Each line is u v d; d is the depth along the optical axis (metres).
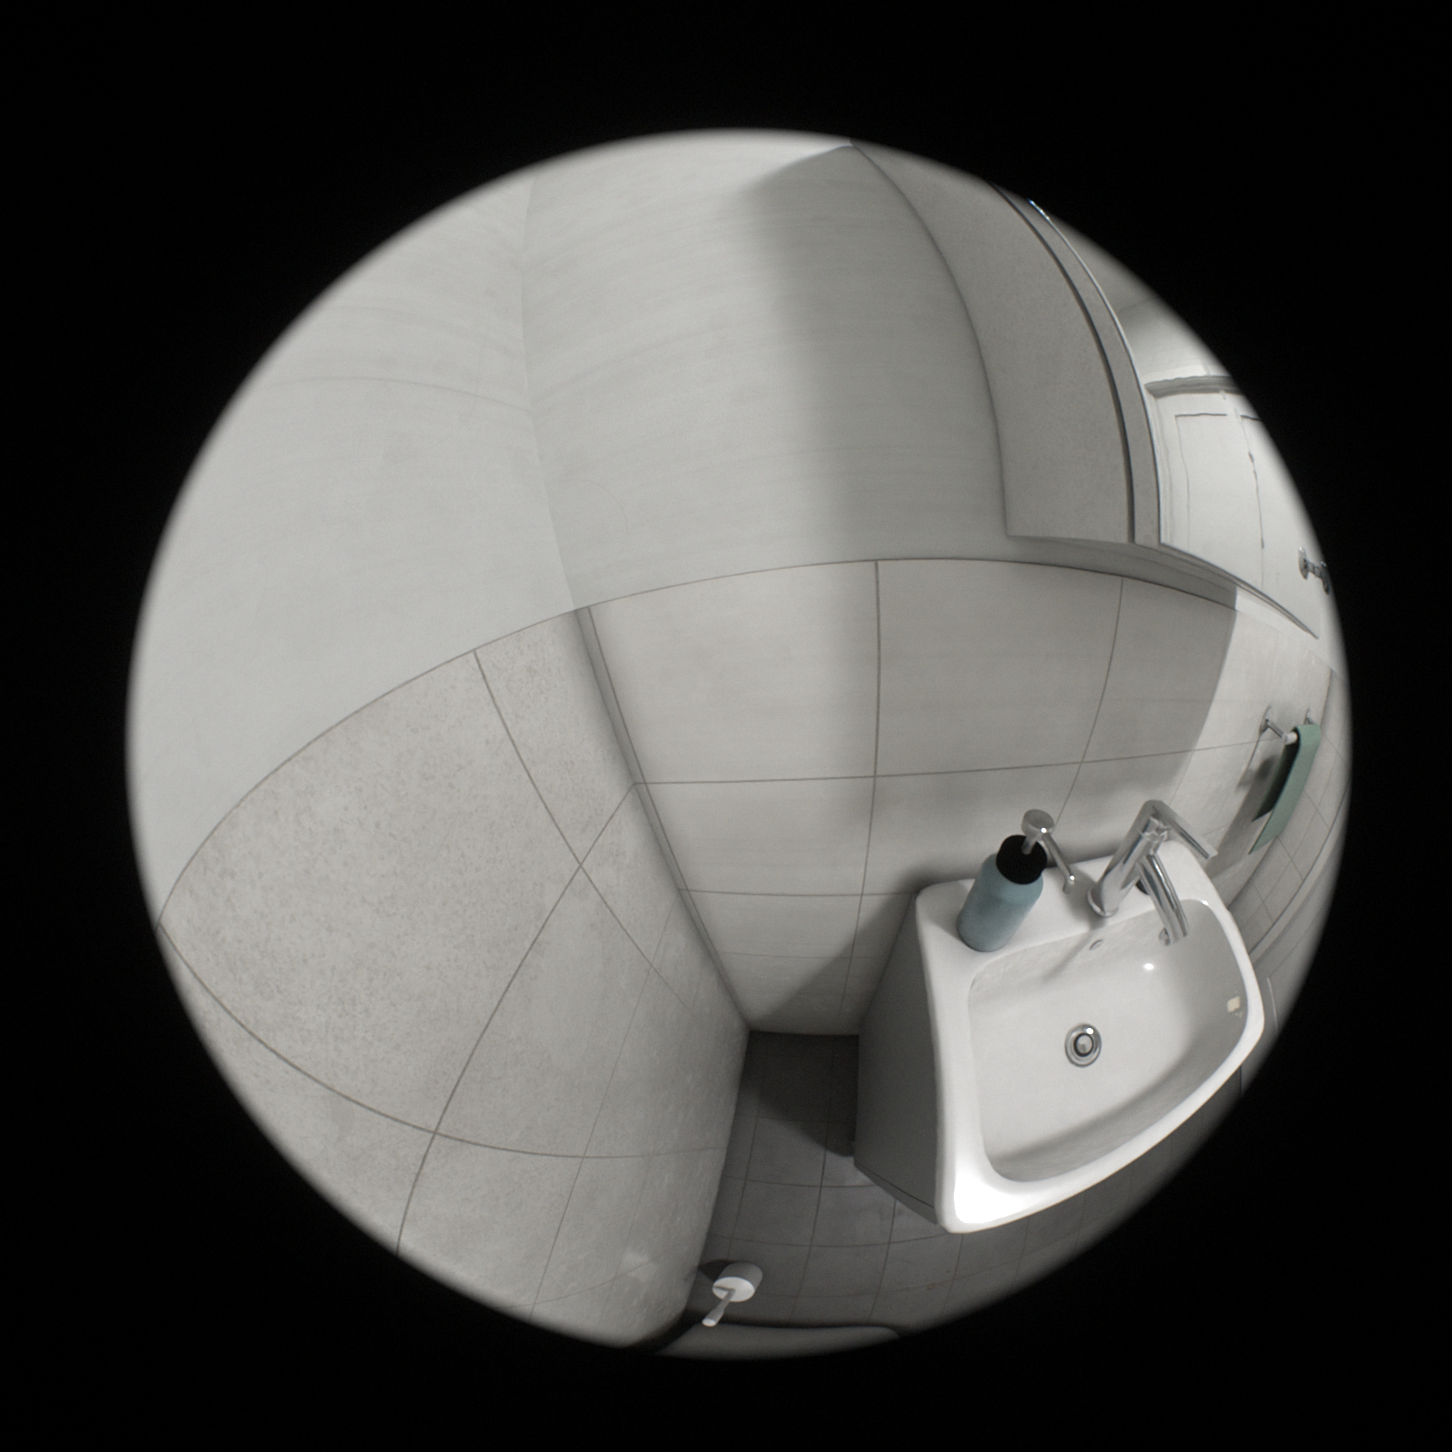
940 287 0.087
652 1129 0.292
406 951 0.116
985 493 0.183
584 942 0.270
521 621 0.229
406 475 0.111
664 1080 0.355
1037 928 0.275
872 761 0.318
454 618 0.170
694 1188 0.341
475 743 0.186
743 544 0.244
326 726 0.093
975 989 0.293
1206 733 0.195
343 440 0.060
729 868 0.437
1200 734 0.199
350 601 0.100
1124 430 0.052
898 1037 0.363
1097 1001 0.240
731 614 0.270
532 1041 0.182
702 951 0.558
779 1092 0.692
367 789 0.113
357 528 0.092
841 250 0.083
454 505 0.152
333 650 0.094
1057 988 0.283
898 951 0.439
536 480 0.222
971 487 0.184
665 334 0.153
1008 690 0.255
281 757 0.068
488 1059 0.139
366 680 0.115
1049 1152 0.101
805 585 0.248
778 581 0.250
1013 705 0.260
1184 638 0.165
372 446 0.080
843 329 0.135
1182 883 0.207
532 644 0.237
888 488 0.201
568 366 0.169
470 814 0.178
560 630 0.269
